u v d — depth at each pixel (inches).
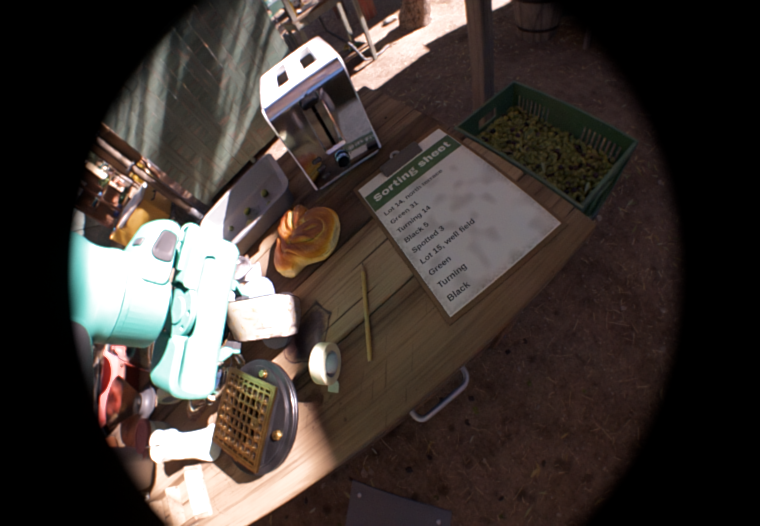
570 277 39.83
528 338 39.16
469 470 34.83
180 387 9.22
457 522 32.17
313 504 40.73
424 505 34.53
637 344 31.52
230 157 93.36
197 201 111.94
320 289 16.56
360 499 38.16
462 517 32.24
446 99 70.63
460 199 14.97
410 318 13.47
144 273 7.45
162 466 15.97
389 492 37.44
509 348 39.81
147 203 84.52
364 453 41.69
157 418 18.22
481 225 13.79
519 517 29.37
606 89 50.89
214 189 97.50
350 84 14.62
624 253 37.14
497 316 11.80
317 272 17.24
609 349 33.24
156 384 9.18
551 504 28.42
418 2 91.18
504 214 13.50
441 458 37.06
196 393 10.10
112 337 6.55
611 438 28.51
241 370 13.48
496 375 38.97
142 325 7.35
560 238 11.93
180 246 10.01
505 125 33.92
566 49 61.87
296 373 14.77
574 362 34.89
